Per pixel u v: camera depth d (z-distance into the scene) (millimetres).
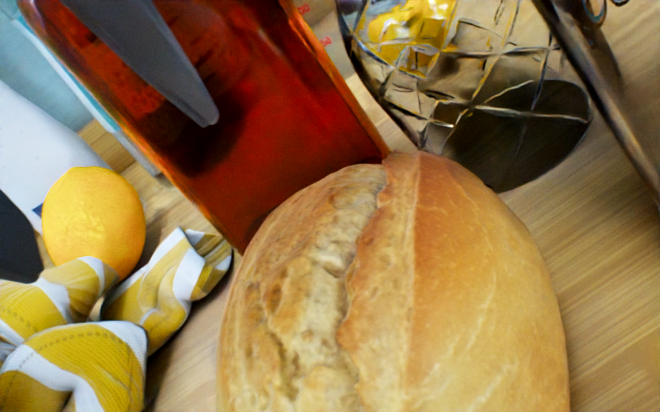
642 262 214
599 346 203
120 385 297
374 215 175
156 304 348
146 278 361
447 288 154
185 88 91
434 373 144
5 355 311
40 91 527
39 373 293
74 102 536
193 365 314
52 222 389
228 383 168
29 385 295
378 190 198
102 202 390
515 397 149
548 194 258
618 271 217
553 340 164
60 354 292
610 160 252
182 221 426
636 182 237
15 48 508
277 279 174
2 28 500
